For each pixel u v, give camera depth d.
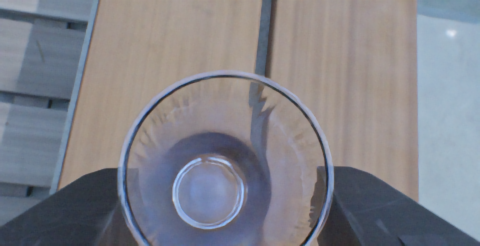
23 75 0.429
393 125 0.292
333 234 0.104
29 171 0.406
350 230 0.089
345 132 0.285
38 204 0.096
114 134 0.261
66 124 0.279
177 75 0.277
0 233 0.084
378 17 0.313
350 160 0.280
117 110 0.265
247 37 0.292
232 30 0.291
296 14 0.302
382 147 0.286
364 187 0.107
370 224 0.089
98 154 0.256
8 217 0.393
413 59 0.308
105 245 0.087
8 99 0.443
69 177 0.250
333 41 0.301
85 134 0.258
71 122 0.262
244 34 0.292
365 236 0.085
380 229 0.088
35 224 0.088
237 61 0.286
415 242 0.083
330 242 0.107
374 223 0.090
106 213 0.092
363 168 0.280
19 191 0.411
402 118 0.294
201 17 0.290
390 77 0.301
